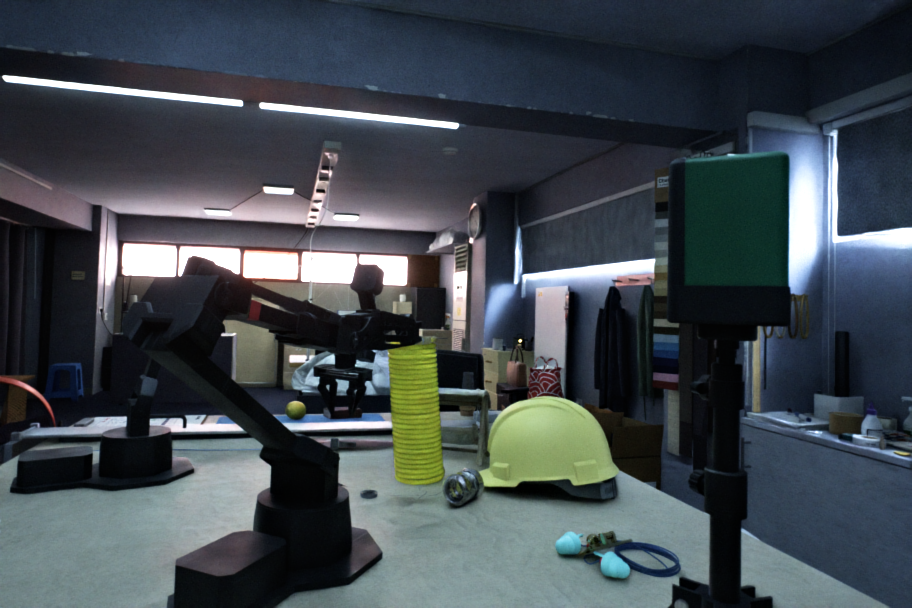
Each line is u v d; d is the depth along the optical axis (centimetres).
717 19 230.7
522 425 110.2
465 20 234.7
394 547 84.4
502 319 579.9
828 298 246.6
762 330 248.4
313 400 372.0
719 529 38.5
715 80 266.1
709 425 260.0
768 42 248.9
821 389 255.3
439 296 866.6
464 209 693.1
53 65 209.9
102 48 203.4
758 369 243.8
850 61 239.1
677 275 37.5
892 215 222.4
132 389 653.3
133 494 103.8
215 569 63.4
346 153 451.5
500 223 582.1
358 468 124.9
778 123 248.5
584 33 245.6
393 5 226.9
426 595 70.4
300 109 338.5
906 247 222.8
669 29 239.9
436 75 233.3
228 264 843.4
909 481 177.3
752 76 250.7
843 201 243.0
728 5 220.1
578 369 469.7
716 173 36.8
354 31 225.6
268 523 75.0
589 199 445.4
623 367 388.0
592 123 259.4
